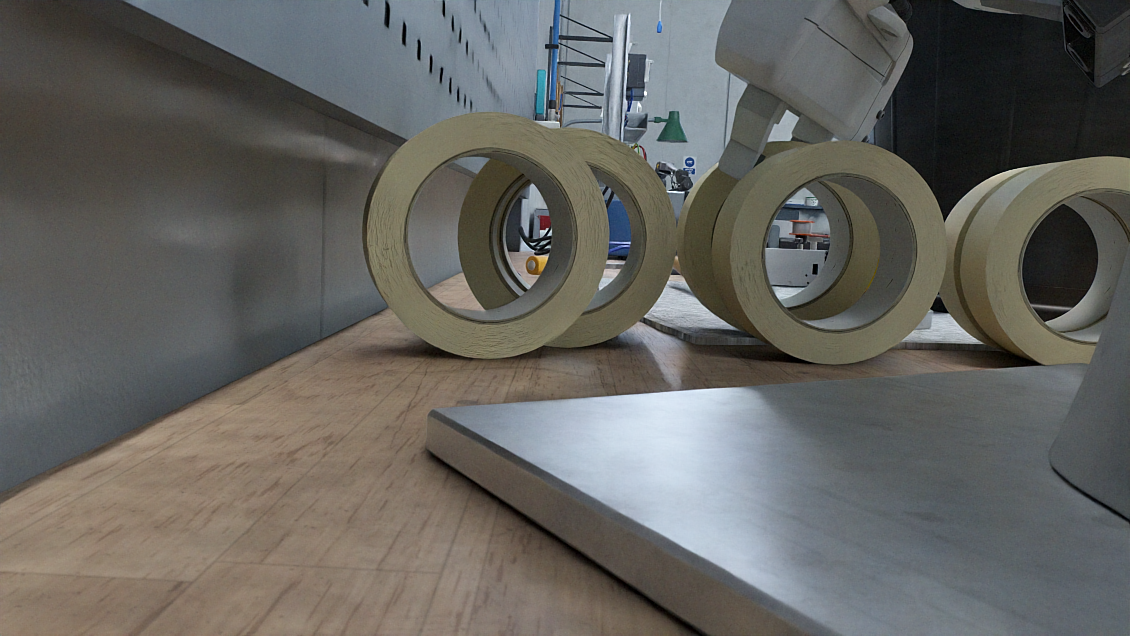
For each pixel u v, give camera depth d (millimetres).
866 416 259
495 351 405
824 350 443
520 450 201
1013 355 521
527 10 1286
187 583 151
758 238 433
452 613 146
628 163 443
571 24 9849
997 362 486
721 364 426
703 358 443
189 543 169
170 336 342
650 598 153
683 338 510
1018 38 662
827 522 162
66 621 136
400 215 385
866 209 495
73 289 273
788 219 1797
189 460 223
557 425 227
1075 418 207
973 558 148
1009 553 151
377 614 144
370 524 185
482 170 441
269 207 446
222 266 390
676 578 145
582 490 174
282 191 465
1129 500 173
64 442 273
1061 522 170
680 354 452
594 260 413
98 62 280
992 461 214
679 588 145
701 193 494
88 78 275
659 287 450
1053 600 132
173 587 150
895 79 553
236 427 258
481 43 710
